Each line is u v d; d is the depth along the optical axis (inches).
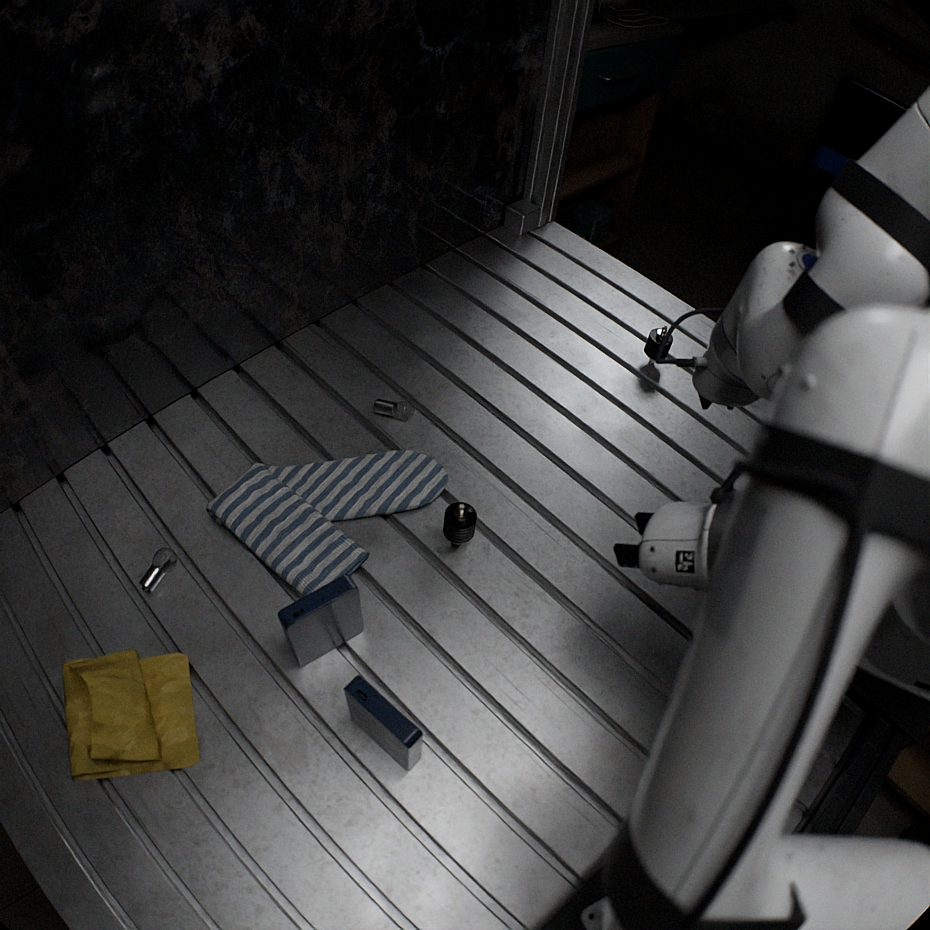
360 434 28.74
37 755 19.40
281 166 25.27
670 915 7.22
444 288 34.95
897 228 13.16
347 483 26.85
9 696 20.48
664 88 114.24
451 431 29.28
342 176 27.94
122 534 24.96
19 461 24.33
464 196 34.76
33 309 20.98
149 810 18.96
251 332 30.11
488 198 36.33
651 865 7.79
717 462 29.21
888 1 69.71
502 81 30.72
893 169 13.15
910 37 72.53
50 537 24.54
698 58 105.12
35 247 19.58
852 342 6.71
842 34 82.19
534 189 37.84
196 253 25.05
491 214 37.51
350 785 20.23
